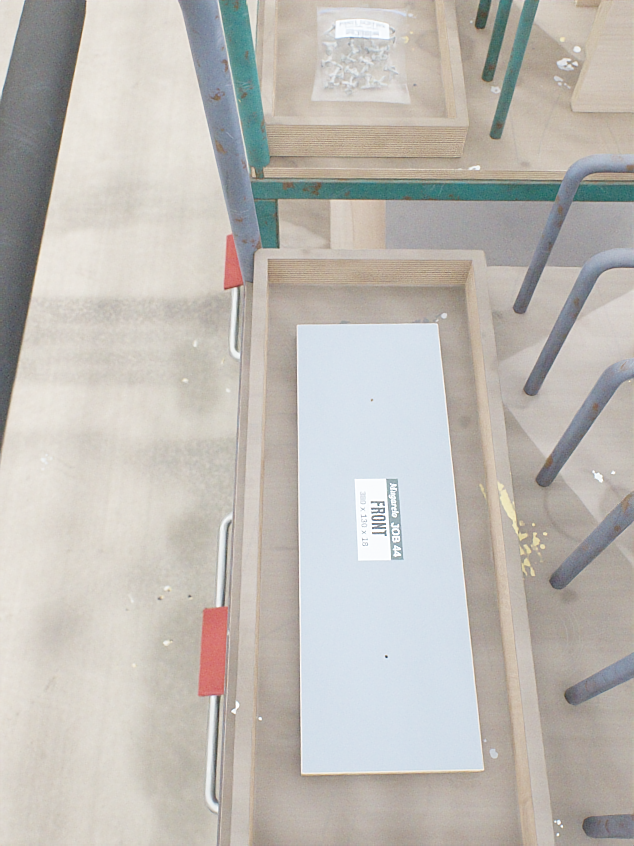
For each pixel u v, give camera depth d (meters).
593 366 0.756
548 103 0.912
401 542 0.649
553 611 0.651
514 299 0.789
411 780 0.587
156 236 1.629
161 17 1.928
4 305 0.331
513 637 0.599
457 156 0.869
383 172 0.868
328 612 0.624
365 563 0.642
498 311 0.782
